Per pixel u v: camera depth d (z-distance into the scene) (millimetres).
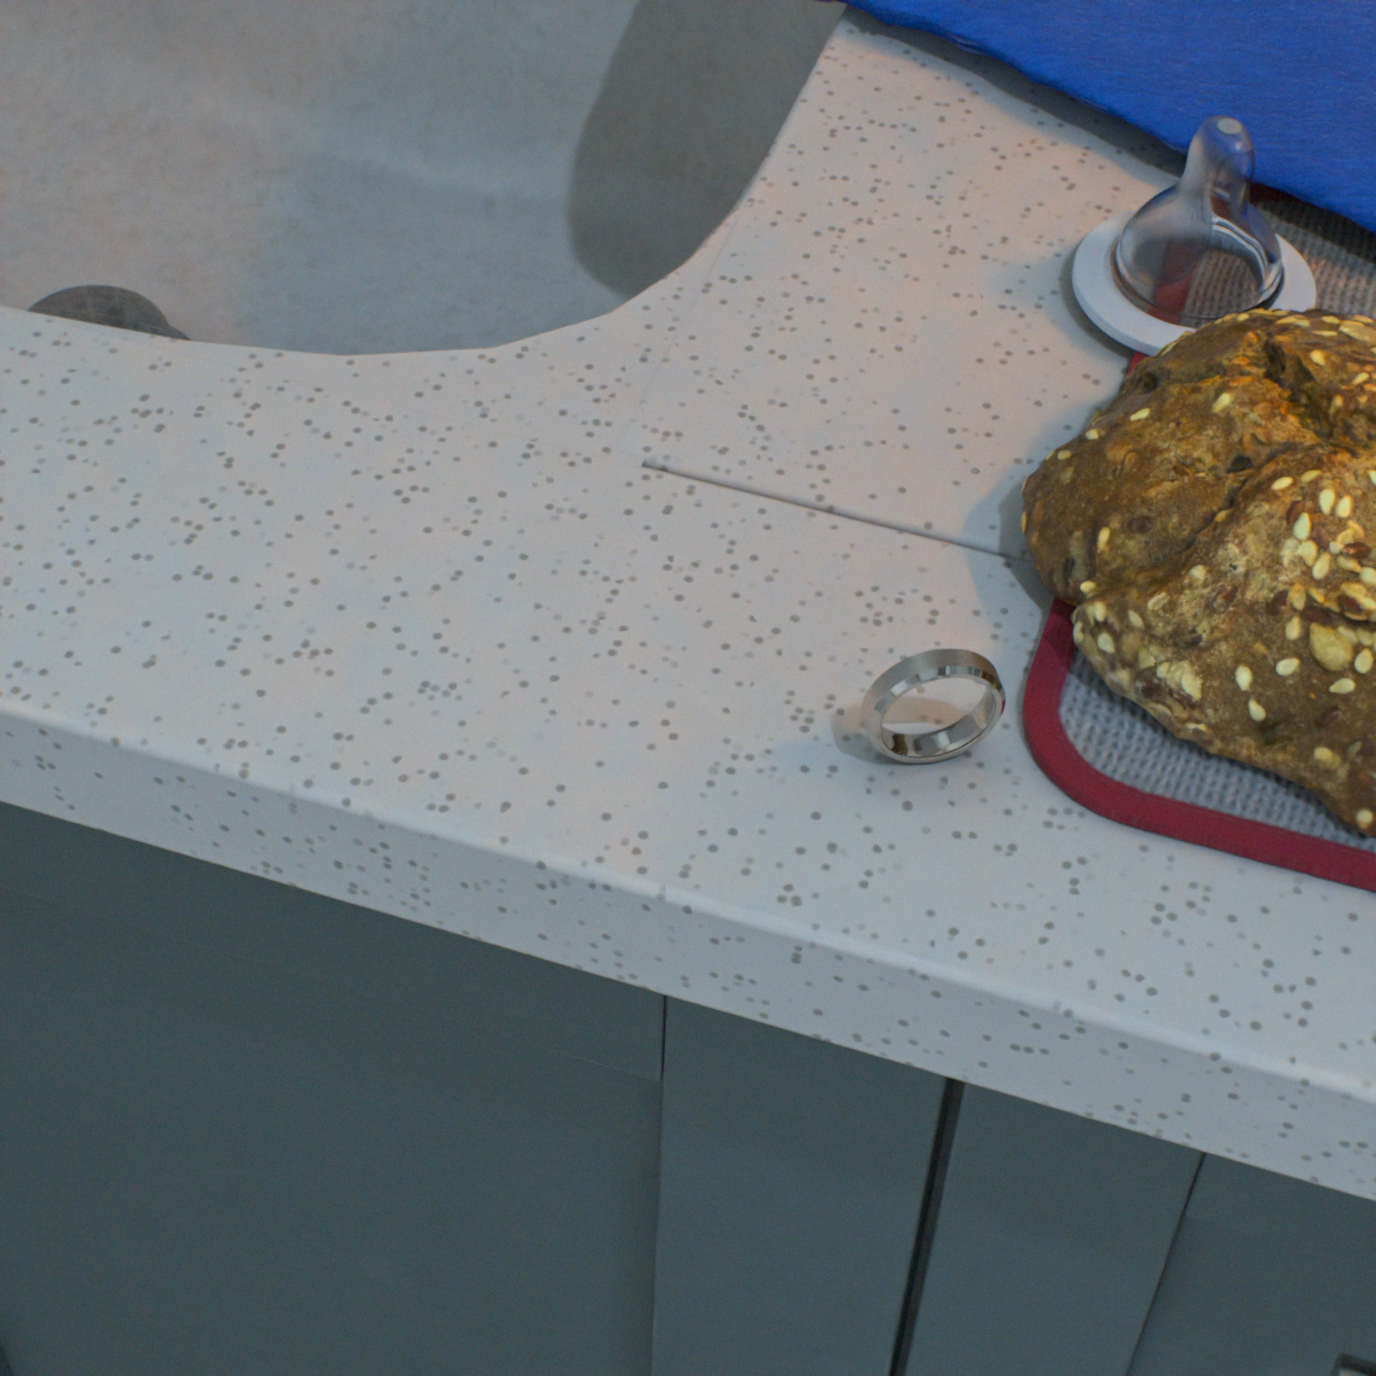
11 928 542
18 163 799
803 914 406
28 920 537
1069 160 549
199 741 427
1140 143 554
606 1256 562
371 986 497
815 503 473
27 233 779
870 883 411
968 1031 408
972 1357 526
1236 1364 509
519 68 774
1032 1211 478
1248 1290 488
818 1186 496
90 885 503
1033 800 424
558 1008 480
